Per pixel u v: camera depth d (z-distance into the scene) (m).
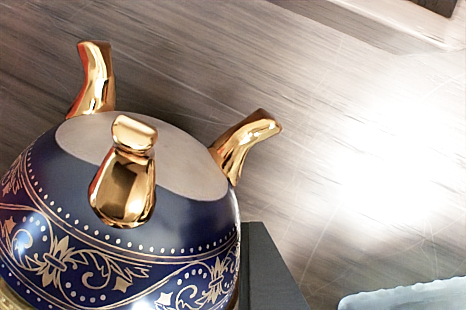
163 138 0.109
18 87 0.152
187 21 0.146
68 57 0.149
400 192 0.150
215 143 0.117
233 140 0.113
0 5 0.148
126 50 0.148
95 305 0.089
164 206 0.094
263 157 0.151
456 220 0.151
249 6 0.144
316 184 0.151
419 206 0.151
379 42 0.132
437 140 0.147
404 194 0.150
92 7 0.147
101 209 0.088
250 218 0.154
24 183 0.095
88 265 0.088
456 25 0.103
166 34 0.147
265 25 0.145
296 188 0.152
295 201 0.152
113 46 0.148
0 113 0.153
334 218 0.153
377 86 0.146
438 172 0.149
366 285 0.156
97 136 0.100
